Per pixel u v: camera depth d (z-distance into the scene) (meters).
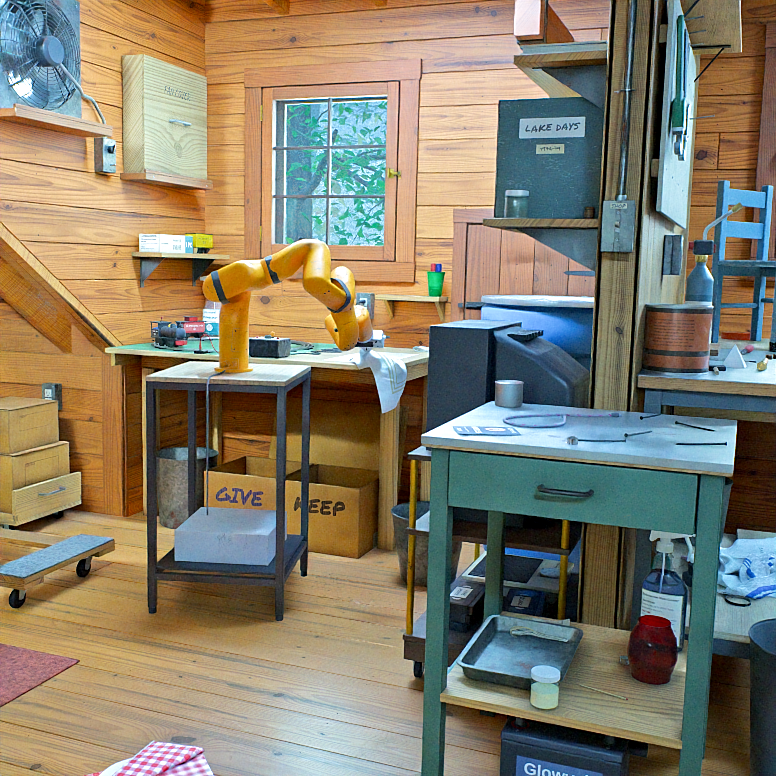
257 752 2.097
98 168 3.618
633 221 2.058
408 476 4.164
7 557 3.408
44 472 3.769
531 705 1.793
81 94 3.480
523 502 1.716
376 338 3.265
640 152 2.083
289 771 2.022
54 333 3.875
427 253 4.013
